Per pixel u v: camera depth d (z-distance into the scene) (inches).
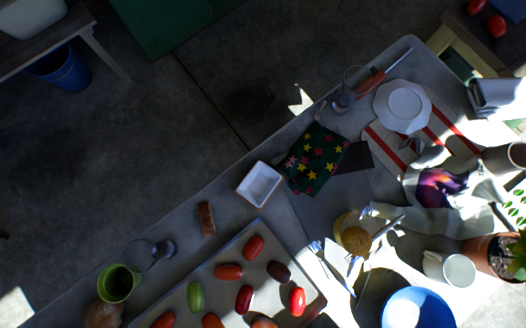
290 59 68.88
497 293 57.93
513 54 35.88
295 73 68.10
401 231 31.15
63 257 58.76
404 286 29.94
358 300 29.62
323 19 71.34
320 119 33.85
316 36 70.29
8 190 61.61
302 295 28.09
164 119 65.36
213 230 30.31
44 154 63.38
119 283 29.36
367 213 28.51
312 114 33.96
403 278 30.11
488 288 29.97
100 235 59.75
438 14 71.91
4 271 58.09
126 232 59.92
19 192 61.54
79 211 60.77
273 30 70.56
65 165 62.88
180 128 64.92
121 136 64.41
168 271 30.08
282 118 65.63
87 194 61.56
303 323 28.62
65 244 59.31
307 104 66.42
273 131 64.94
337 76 68.02
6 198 61.24
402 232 31.13
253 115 65.73
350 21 71.28
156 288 29.71
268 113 65.87
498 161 29.61
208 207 30.53
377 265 30.37
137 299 29.47
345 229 27.62
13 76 67.36
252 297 28.31
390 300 29.06
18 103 65.91
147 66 68.19
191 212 31.41
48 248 59.11
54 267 58.33
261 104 66.33
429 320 28.80
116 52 68.92
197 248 30.60
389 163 32.63
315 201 31.59
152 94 66.65
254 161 32.68
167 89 66.95
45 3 44.27
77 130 64.63
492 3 37.34
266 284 29.81
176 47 69.23
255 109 66.05
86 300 29.41
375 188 32.14
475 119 34.01
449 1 72.76
